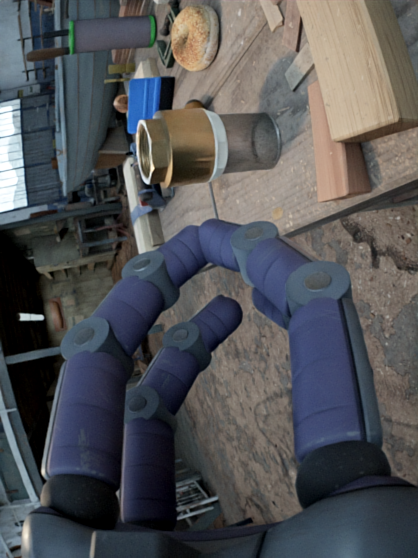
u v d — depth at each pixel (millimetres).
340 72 201
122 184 5899
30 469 4405
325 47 206
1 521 7964
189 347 179
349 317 104
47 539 69
